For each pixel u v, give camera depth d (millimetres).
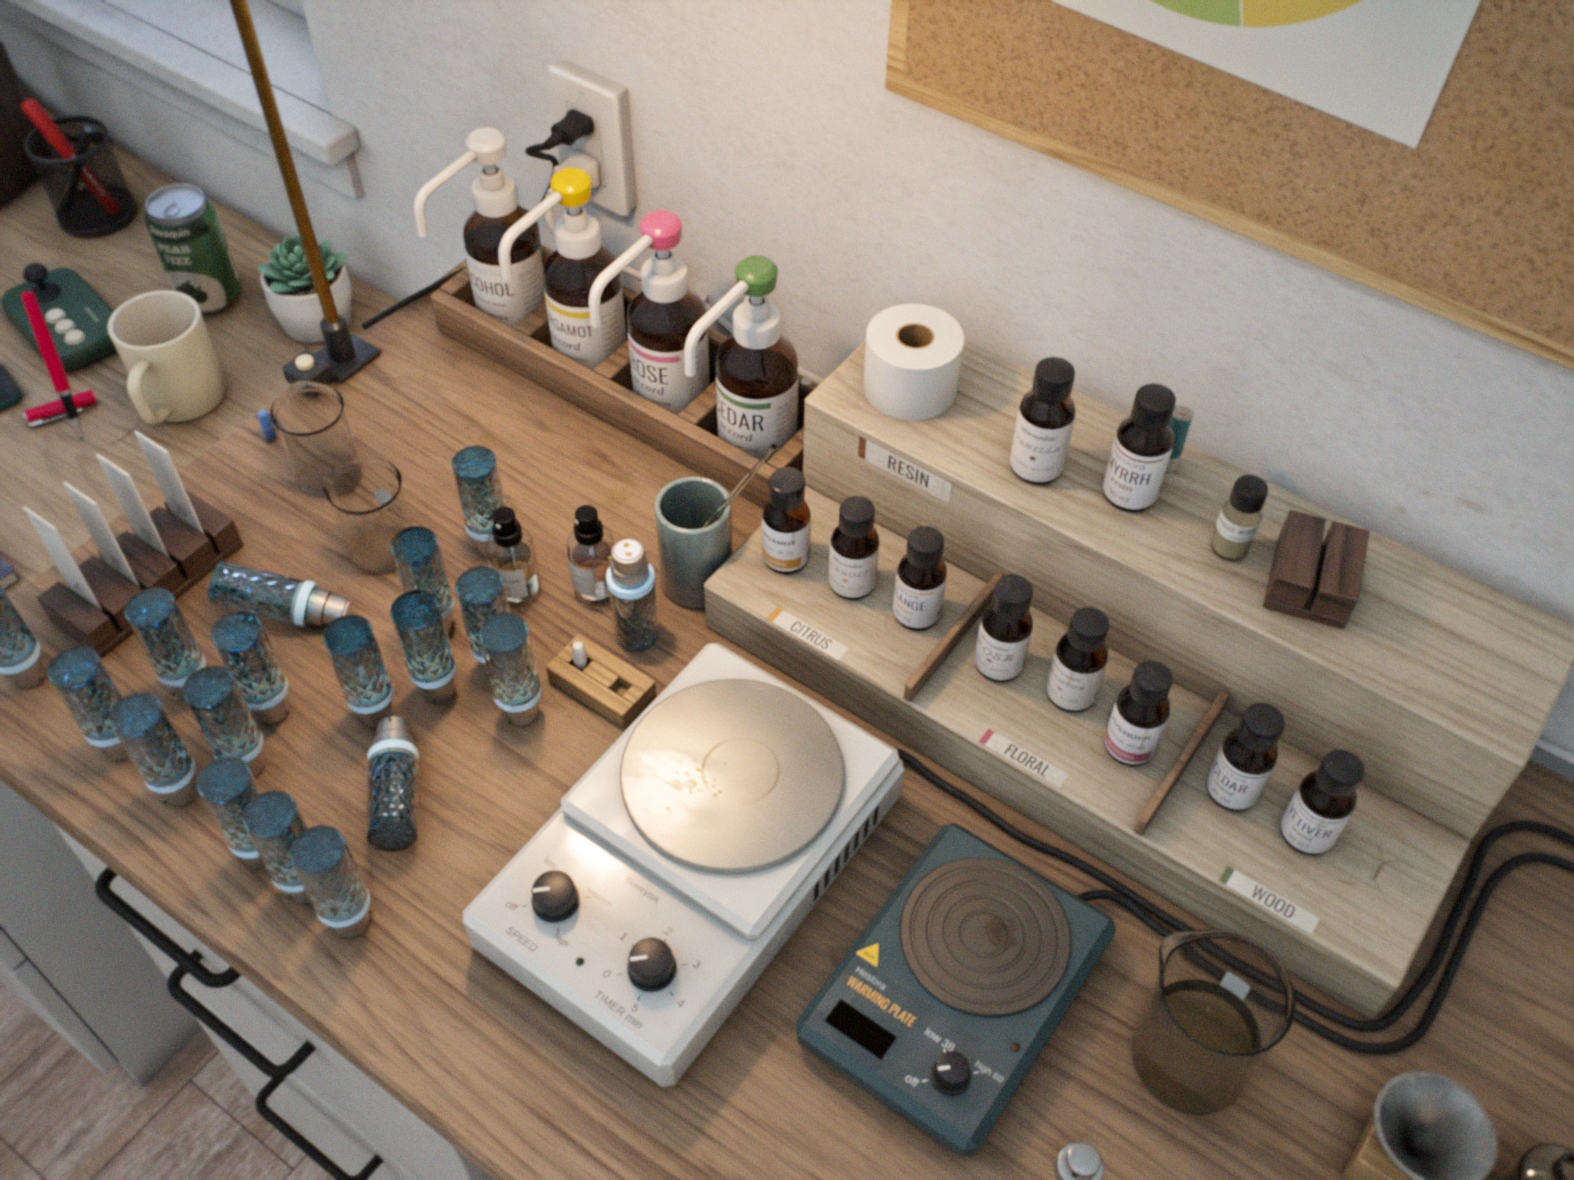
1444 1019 912
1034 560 1013
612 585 1029
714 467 1168
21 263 1585
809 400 1050
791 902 908
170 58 1491
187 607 1099
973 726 982
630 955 864
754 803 925
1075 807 954
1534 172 775
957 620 1014
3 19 1718
